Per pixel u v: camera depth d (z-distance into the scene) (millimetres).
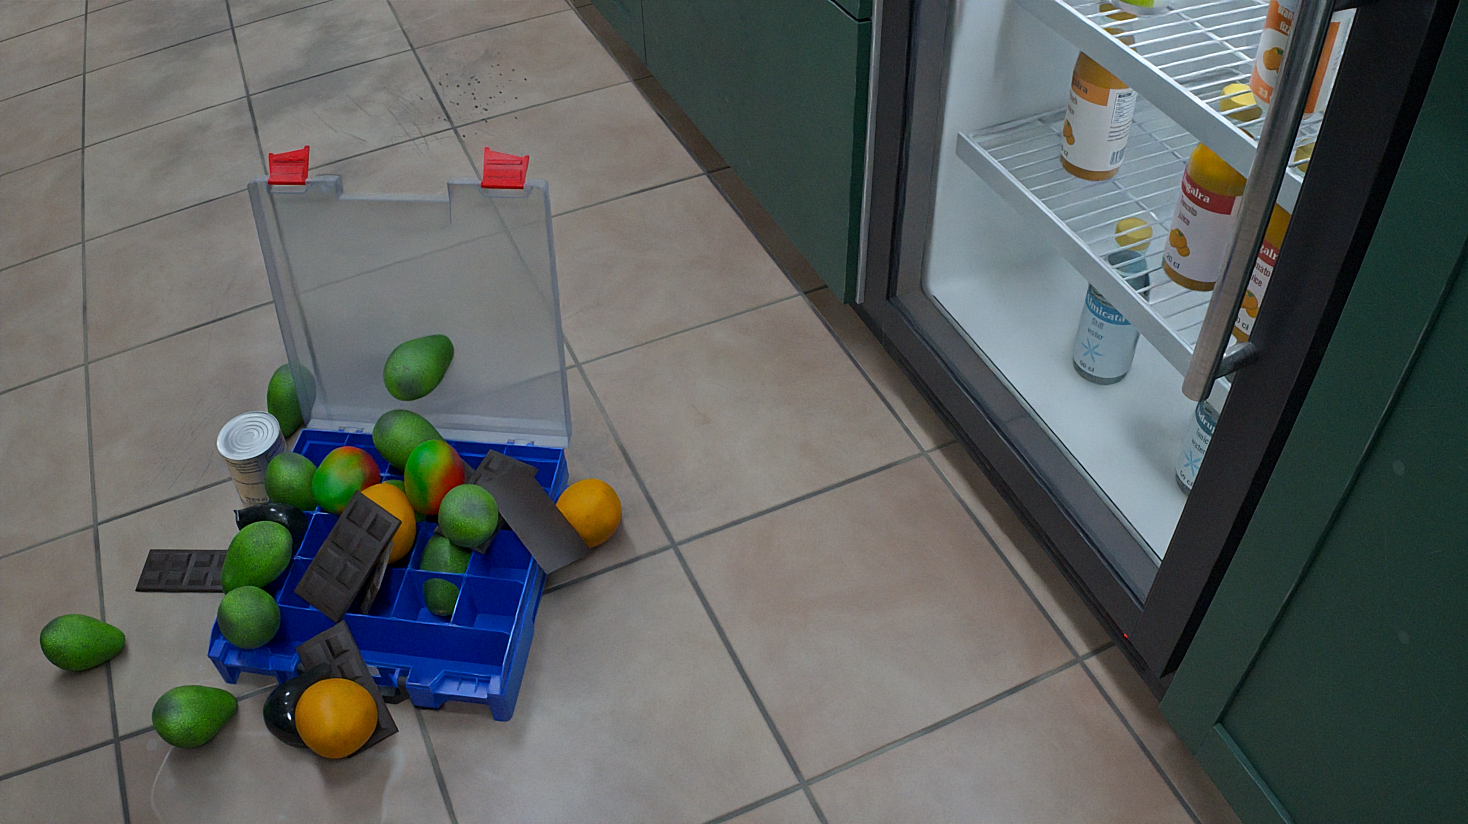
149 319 1693
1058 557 1264
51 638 1209
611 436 1486
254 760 1181
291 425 1486
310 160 1968
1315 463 772
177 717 1136
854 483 1416
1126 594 1091
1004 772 1143
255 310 1693
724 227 1776
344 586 1224
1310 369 787
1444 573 689
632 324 1631
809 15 1298
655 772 1163
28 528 1414
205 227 1849
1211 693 973
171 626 1303
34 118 2164
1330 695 831
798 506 1395
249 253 1792
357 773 1170
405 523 1256
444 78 2137
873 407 1502
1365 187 670
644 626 1287
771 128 1512
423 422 1323
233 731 1206
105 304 1725
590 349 1599
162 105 2149
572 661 1259
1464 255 604
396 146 1981
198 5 2462
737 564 1340
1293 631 856
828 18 1257
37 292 1759
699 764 1168
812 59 1330
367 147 1985
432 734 1200
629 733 1195
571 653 1266
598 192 1853
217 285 1740
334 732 1100
